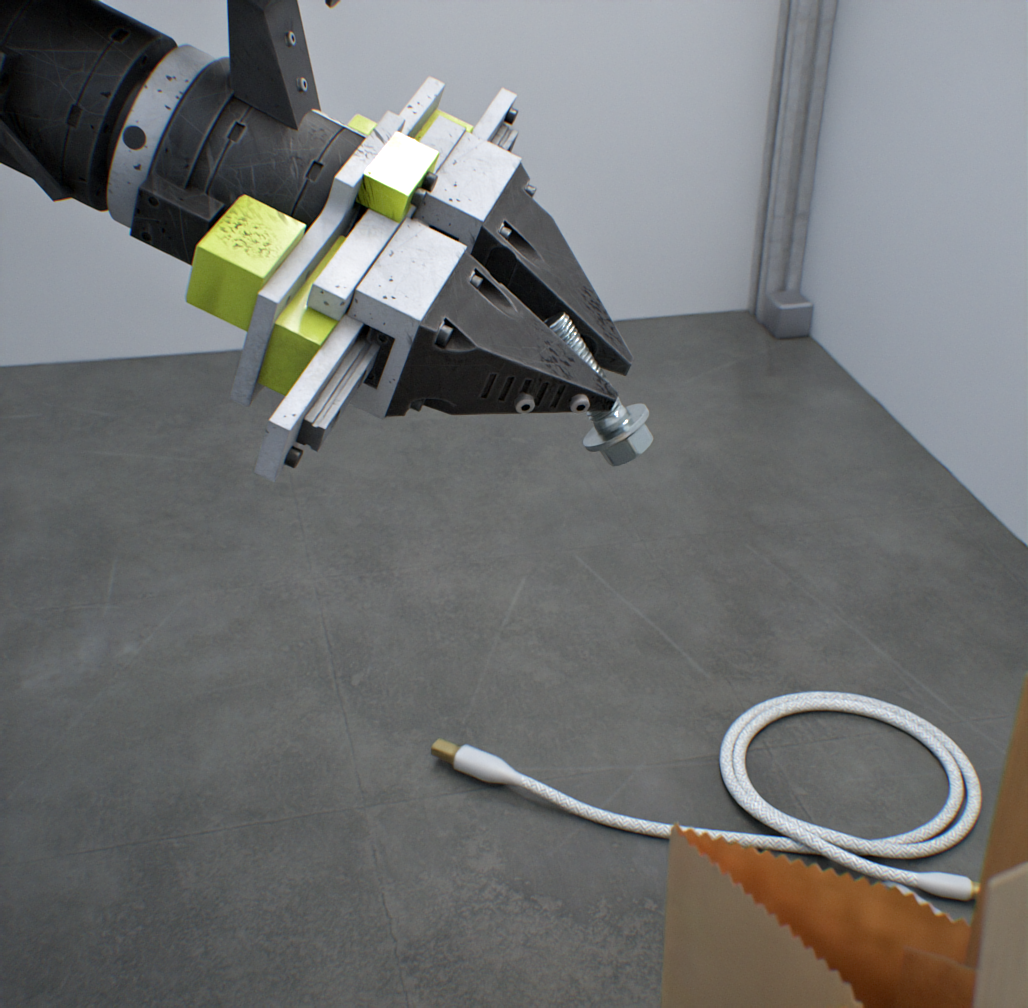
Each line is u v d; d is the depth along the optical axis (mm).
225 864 671
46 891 657
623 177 1147
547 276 482
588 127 1122
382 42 1057
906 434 1042
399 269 441
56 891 657
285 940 634
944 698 786
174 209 446
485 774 713
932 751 746
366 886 661
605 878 667
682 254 1190
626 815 702
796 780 727
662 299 1205
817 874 276
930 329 1003
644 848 684
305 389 409
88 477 967
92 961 624
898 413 1057
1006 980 206
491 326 451
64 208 1060
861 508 953
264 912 647
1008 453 926
